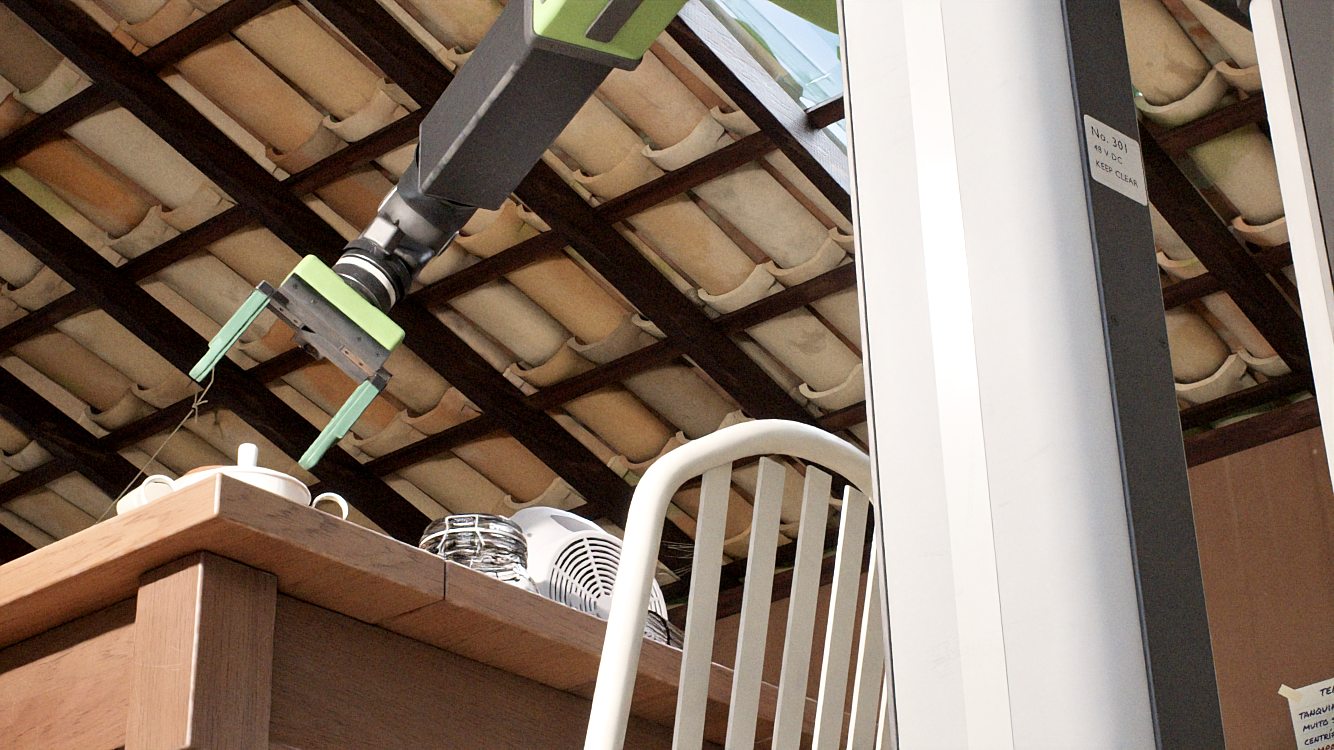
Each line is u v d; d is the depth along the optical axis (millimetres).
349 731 1699
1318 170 1278
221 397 5197
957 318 948
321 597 1704
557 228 4599
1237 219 4483
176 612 1608
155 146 4819
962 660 889
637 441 5265
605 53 1821
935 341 953
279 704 1655
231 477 1589
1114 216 945
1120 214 949
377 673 1741
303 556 1634
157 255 4995
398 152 4661
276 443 5295
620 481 5314
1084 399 895
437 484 5501
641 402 5258
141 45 4617
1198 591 884
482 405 5066
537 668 1853
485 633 1779
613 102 4488
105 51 4488
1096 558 864
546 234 4746
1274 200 4393
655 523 1659
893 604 931
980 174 963
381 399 5373
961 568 904
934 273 966
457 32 4411
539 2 1799
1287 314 4517
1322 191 1272
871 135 1024
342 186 4767
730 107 4502
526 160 1974
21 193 4904
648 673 1876
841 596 1794
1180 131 4253
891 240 993
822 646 5116
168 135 4579
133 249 5008
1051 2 985
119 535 1632
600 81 1872
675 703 1938
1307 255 1268
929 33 1014
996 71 975
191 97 4694
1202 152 4318
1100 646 848
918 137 999
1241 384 4803
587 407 5185
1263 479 4545
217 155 4636
